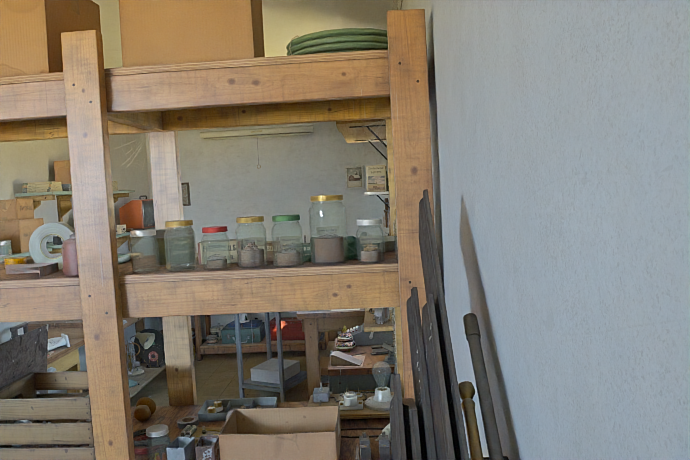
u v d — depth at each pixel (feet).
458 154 3.776
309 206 21.659
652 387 1.199
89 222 4.926
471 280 3.503
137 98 4.965
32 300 5.121
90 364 5.009
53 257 5.825
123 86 4.963
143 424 6.368
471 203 3.369
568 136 1.651
